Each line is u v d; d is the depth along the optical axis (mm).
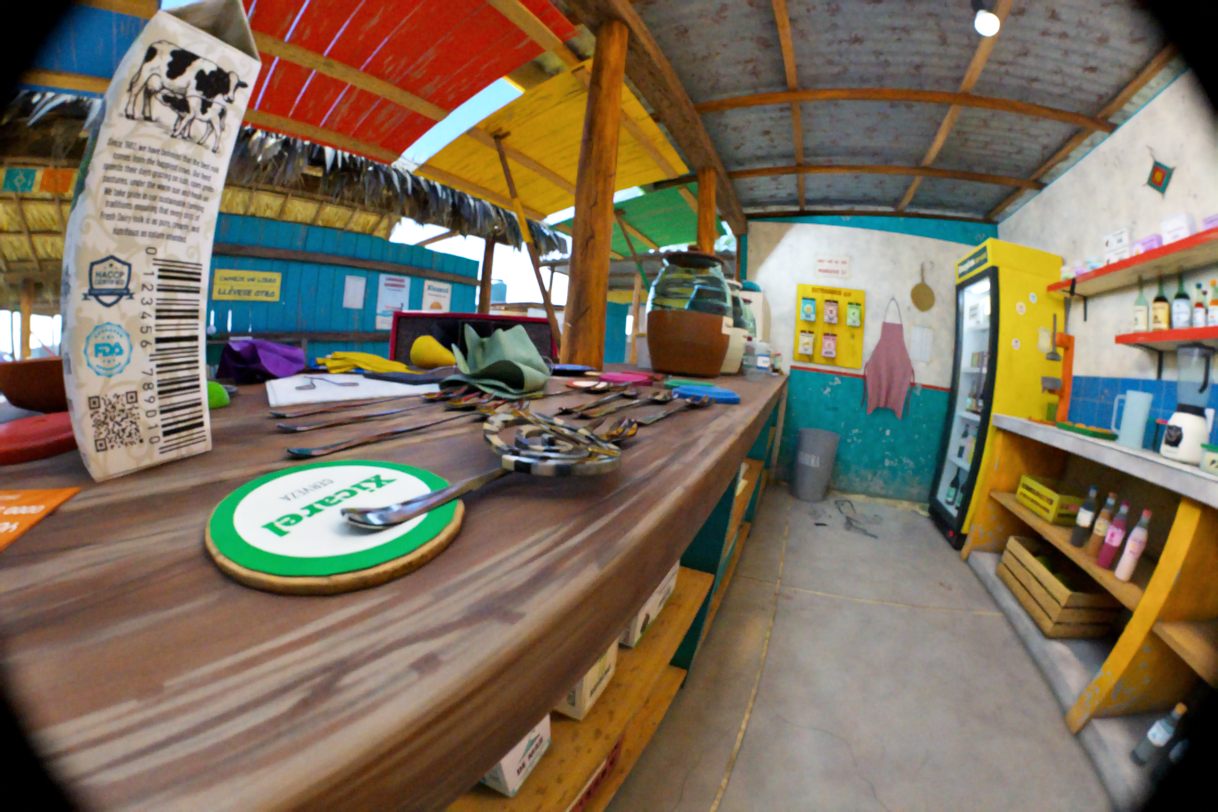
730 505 749
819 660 893
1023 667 509
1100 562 390
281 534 66
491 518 109
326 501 90
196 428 99
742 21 814
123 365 59
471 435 209
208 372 1495
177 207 68
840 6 605
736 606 1253
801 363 2656
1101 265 563
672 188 1956
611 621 98
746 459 1792
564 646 75
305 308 2335
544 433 180
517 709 59
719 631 1109
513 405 284
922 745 443
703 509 190
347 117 878
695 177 2172
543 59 1103
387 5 473
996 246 1161
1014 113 653
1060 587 542
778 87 1182
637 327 5677
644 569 117
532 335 1395
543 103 1113
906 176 1639
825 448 2292
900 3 477
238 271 1713
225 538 55
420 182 2549
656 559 127
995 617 809
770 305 2728
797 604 1227
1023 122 665
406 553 75
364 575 63
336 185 1989
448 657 51
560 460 135
